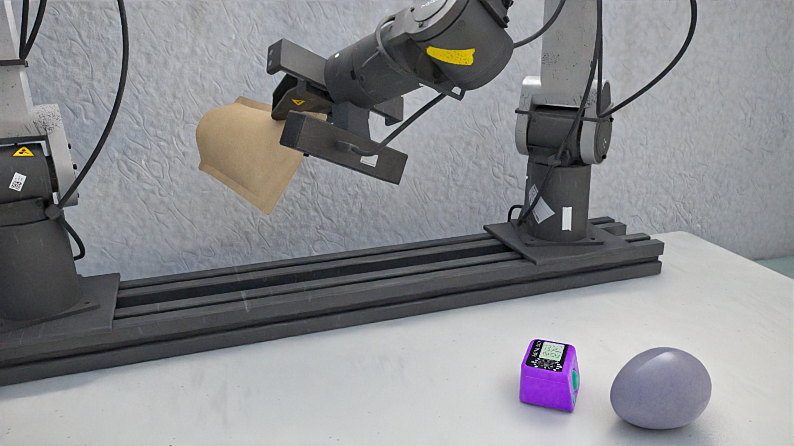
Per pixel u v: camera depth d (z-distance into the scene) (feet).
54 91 2.346
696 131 3.251
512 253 2.369
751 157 3.409
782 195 3.558
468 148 2.907
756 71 3.246
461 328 2.101
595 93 2.193
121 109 2.431
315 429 1.609
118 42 2.359
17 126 1.768
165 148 2.522
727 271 2.514
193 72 2.466
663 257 2.661
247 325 2.021
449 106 2.817
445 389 1.768
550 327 2.099
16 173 1.742
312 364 1.902
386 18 1.715
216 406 1.708
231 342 1.997
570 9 2.166
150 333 1.903
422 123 2.805
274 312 2.013
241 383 1.811
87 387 1.803
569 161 2.308
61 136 1.813
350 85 1.795
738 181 3.434
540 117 2.323
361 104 1.846
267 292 2.075
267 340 2.039
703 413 1.648
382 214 2.882
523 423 1.619
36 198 1.783
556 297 2.313
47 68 2.317
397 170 1.945
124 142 2.470
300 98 1.935
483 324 2.125
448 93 1.712
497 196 3.028
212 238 2.687
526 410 1.671
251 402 1.723
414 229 2.952
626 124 3.115
